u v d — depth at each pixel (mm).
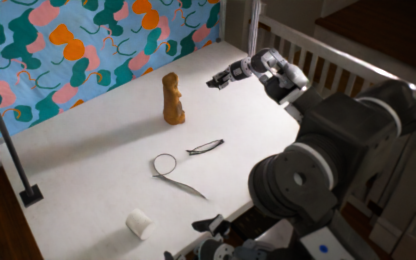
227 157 1212
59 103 1435
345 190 651
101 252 994
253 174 653
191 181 1150
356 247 574
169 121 1344
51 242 1030
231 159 1204
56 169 1236
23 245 1857
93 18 1343
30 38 1244
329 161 623
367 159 627
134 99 1489
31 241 1870
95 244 1014
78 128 1384
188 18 1605
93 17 1341
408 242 1544
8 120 1345
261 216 1859
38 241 1036
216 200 1089
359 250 572
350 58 1542
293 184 594
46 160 1272
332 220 588
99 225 1058
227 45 1741
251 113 1365
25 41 1239
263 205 631
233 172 1163
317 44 1655
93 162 1246
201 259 764
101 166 1229
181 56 1692
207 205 1078
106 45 1431
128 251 990
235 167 1177
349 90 1607
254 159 1196
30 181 1206
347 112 664
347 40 2187
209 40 1747
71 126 1396
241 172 1160
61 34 1301
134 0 1405
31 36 1242
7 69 1250
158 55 1609
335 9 2340
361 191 1760
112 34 1422
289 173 602
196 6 1598
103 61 1459
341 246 571
